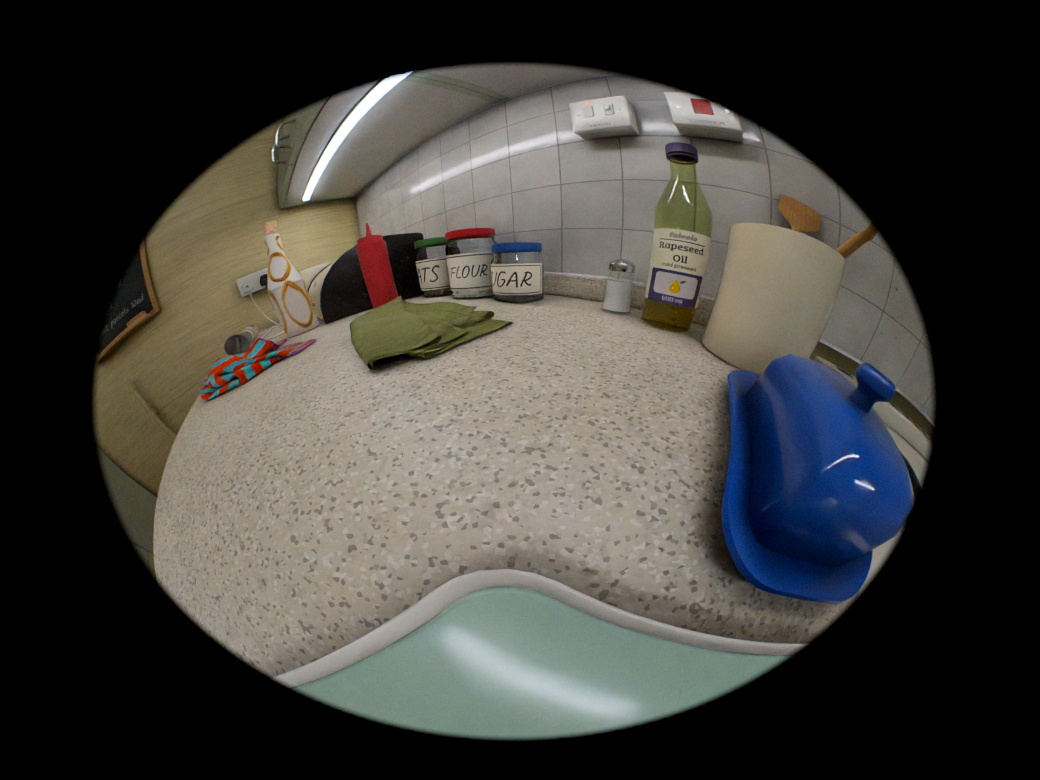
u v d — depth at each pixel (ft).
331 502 0.234
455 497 0.254
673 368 0.493
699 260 0.494
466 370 0.506
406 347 0.560
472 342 0.644
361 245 0.871
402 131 0.474
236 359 0.617
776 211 0.253
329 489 0.252
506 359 0.543
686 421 0.340
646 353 0.561
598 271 1.013
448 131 0.568
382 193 1.355
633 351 0.570
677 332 0.724
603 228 0.820
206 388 0.495
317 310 1.297
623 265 0.728
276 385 0.525
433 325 0.646
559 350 0.577
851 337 0.308
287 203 0.980
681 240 0.467
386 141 0.561
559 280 1.164
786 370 0.227
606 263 0.955
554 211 0.876
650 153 0.360
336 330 0.974
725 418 0.337
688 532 0.187
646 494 0.240
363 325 0.716
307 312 1.042
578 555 0.187
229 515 0.171
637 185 0.546
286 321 0.967
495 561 0.186
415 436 0.342
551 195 0.803
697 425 0.330
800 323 0.286
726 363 0.522
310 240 1.664
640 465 0.278
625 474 0.269
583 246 0.955
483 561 0.186
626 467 0.278
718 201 0.398
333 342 0.798
